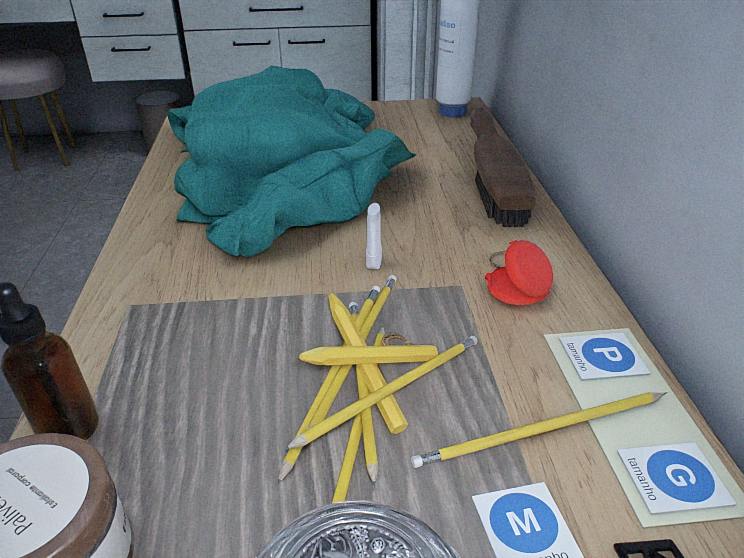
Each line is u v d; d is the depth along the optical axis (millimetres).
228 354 475
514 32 817
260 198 597
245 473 386
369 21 2505
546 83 714
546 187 734
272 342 486
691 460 389
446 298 531
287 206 573
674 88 460
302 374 457
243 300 531
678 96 456
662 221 487
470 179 718
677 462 388
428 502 368
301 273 564
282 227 611
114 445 404
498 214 630
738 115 392
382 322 505
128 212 659
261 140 616
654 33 483
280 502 369
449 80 847
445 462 392
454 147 793
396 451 399
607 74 564
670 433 409
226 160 616
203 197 615
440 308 520
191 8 2417
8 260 2194
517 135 829
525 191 616
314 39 2526
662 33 472
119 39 2458
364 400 395
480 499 367
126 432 413
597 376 450
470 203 671
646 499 366
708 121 422
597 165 595
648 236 509
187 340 489
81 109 3082
